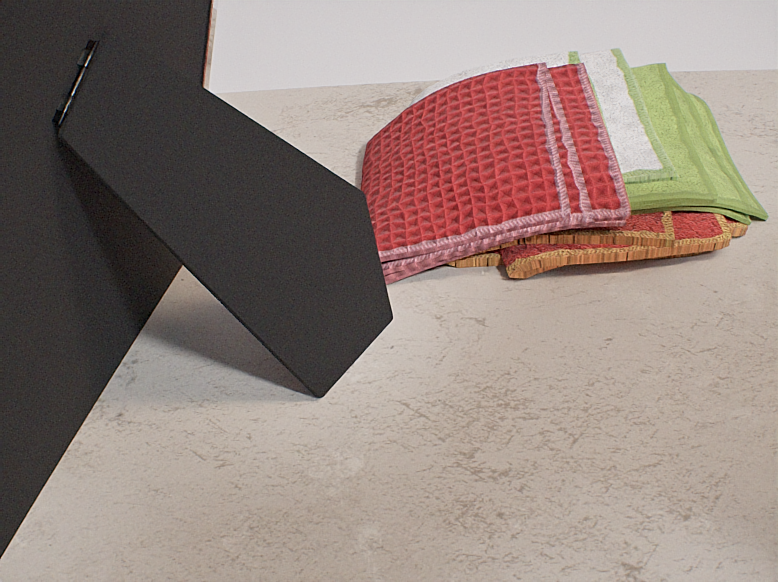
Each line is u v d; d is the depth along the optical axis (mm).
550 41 685
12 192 346
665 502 428
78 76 361
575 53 583
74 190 392
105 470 453
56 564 419
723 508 424
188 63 464
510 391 475
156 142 389
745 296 510
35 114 344
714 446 447
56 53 345
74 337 433
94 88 365
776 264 525
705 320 500
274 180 438
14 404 395
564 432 457
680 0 720
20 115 335
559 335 498
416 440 458
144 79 382
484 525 425
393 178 551
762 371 475
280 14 725
